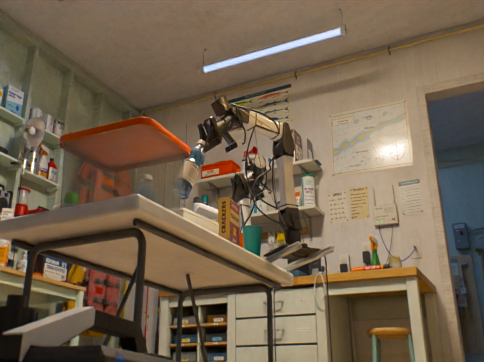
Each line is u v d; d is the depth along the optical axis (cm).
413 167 406.6
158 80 503.2
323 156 443.5
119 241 191.8
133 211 162.5
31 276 189.9
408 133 416.3
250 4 406.2
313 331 340.6
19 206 397.0
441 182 618.4
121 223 172.9
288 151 245.8
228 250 206.2
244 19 422.1
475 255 578.9
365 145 429.4
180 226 179.9
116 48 458.9
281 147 247.0
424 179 400.1
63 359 73.7
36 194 427.1
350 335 382.0
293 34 438.2
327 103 457.2
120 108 532.4
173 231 180.2
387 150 419.8
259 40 446.0
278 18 420.4
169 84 509.2
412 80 428.6
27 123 403.7
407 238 392.5
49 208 431.5
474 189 599.9
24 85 430.9
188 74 493.4
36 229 179.6
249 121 241.8
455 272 580.7
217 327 387.1
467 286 571.5
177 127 525.2
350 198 421.4
